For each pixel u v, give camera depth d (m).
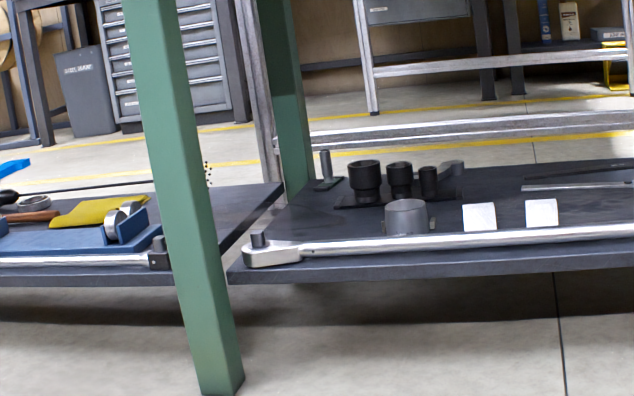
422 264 1.038
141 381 1.215
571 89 3.369
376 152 2.629
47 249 1.314
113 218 1.264
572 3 3.541
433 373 1.106
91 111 4.124
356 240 1.080
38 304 1.638
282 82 1.553
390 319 1.317
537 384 1.018
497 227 1.130
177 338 1.368
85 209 1.606
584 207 1.153
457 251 1.060
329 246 1.088
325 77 4.277
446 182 1.420
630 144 2.233
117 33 3.824
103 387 1.208
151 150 1.030
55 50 4.702
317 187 1.496
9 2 3.986
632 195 1.170
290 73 1.542
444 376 1.092
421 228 1.144
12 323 1.542
